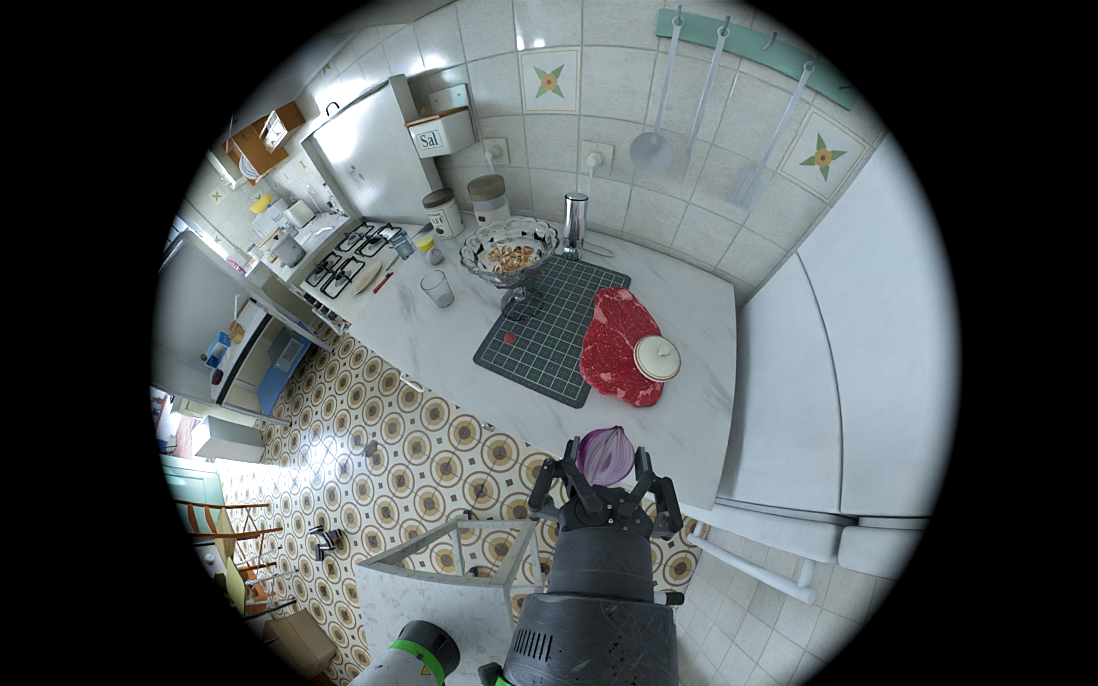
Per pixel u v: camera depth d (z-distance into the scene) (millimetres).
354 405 1274
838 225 188
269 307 840
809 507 156
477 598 304
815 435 194
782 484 217
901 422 77
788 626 238
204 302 522
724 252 466
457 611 286
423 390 510
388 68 243
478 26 170
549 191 545
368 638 216
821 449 175
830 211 203
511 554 489
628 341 419
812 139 153
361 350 1473
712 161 303
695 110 234
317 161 516
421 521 978
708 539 879
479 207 494
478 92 318
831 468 149
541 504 161
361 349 1477
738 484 313
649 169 362
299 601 561
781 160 221
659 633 58
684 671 395
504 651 247
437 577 338
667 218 474
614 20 136
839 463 141
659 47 158
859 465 113
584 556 108
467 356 434
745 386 416
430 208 507
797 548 141
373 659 187
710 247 477
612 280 508
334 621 567
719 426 360
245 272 852
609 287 479
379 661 134
